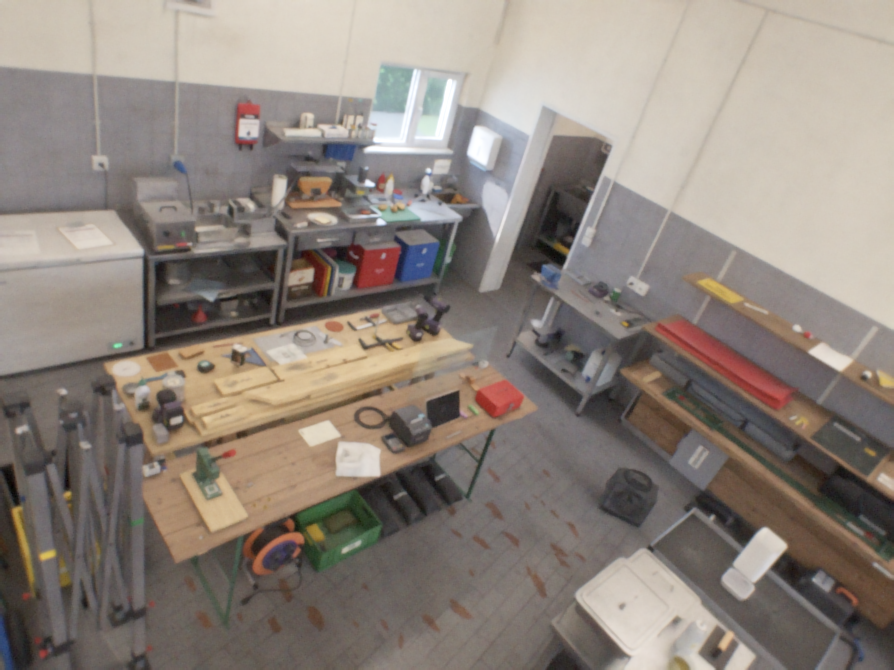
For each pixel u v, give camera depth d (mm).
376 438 3161
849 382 4079
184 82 4162
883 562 3618
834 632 2837
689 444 4791
